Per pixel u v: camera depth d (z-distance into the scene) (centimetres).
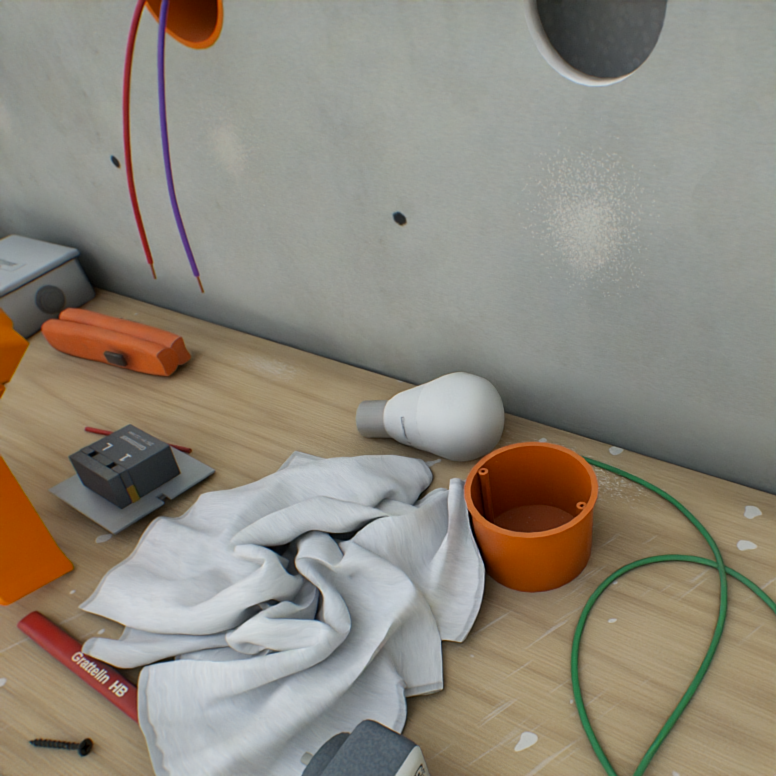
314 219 46.7
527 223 38.9
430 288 45.7
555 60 33.1
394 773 25.8
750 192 32.0
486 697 33.7
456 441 42.6
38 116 53.9
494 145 36.7
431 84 36.2
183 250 56.1
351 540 37.5
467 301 44.9
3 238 69.4
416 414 43.5
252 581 33.9
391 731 27.1
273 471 46.1
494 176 38.0
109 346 54.2
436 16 33.8
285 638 33.0
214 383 53.6
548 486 41.2
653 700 33.2
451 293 45.1
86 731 33.5
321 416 50.0
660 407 42.8
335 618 34.0
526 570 36.6
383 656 34.2
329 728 32.8
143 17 42.6
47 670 36.0
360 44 36.7
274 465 46.5
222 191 49.3
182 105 45.8
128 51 39.9
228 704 33.9
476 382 43.2
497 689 34.0
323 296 51.4
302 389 52.5
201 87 44.0
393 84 37.3
